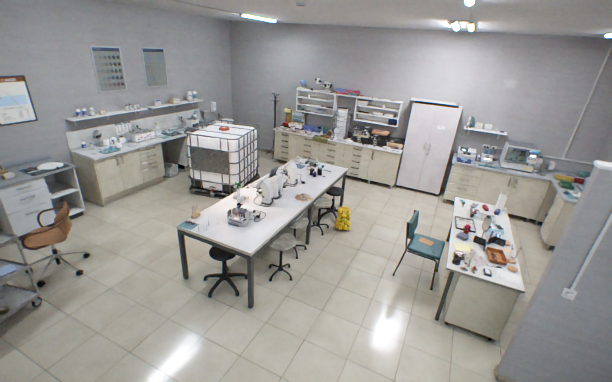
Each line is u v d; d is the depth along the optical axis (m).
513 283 3.061
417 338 3.316
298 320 3.427
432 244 4.071
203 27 7.074
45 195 4.464
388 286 4.022
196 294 3.672
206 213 3.866
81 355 2.888
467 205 4.612
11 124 4.418
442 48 6.025
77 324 3.189
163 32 6.210
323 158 7.307
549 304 2.506
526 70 5.597
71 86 4.988
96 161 5.050
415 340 3.291
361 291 3.905
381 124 6.846
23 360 2.808
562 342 2.569
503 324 3.197
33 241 3.594
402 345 3.224
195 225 3.596
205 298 3.625
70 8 4.725
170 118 6.849
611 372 2.488
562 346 2.581
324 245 4.758
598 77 5.207
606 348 2.440
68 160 5.212
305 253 4.542
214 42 7.479
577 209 2.228
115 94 5.650
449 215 5.938
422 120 6.258
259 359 2.973
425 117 6.214
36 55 4.494
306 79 7.422
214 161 5.597
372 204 6.142
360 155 6.888
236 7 4.605
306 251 4.588
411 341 3.276
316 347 3.134
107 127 5.653
